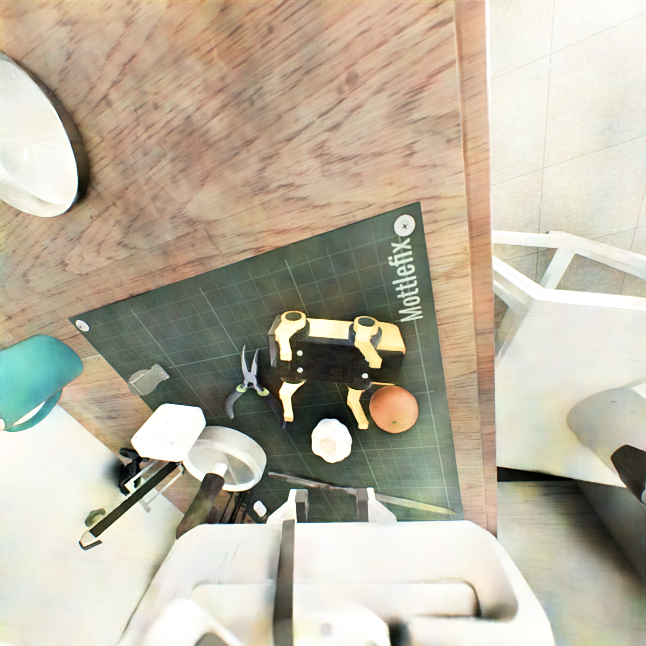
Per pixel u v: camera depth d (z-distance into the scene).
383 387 0.278
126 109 0.189
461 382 0.272
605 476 0.568
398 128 0.171
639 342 0.400
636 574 1.165
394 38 0.150
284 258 0.227
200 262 0.246
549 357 0.438
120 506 0.383
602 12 0.683
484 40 0.145
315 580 0.131
